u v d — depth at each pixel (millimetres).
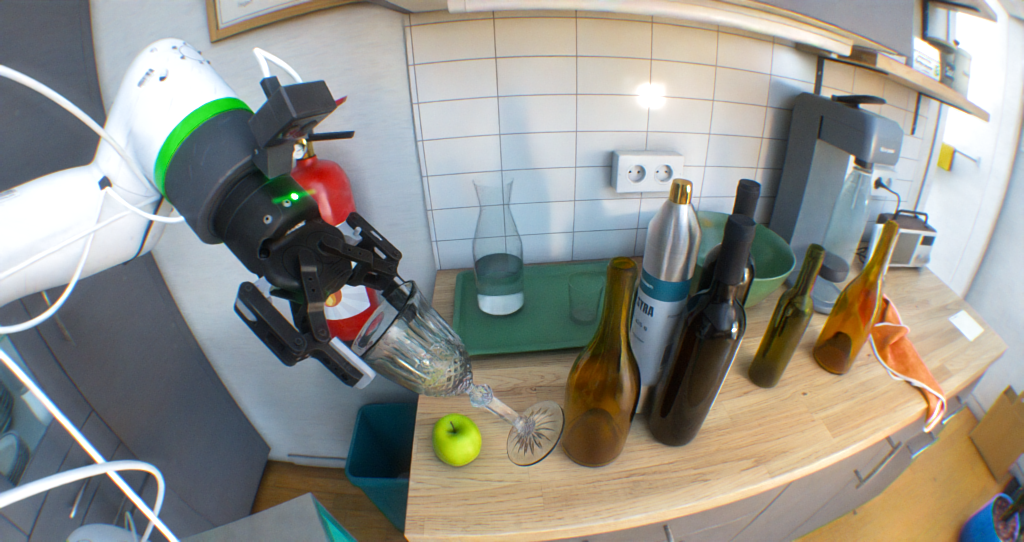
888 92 664
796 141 673
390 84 676
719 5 371
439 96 689
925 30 537
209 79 232
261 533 422
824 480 530
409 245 865
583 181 799
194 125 212
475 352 642
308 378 1086
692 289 696
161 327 834
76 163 519
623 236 875
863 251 867
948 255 1323
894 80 593
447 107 702
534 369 628
